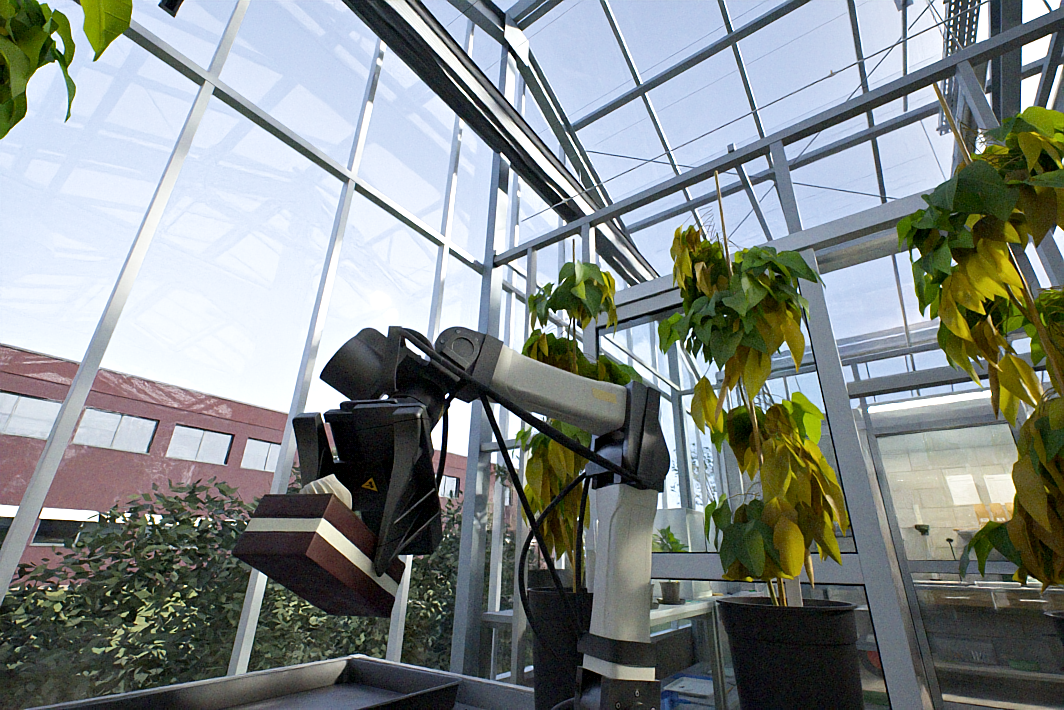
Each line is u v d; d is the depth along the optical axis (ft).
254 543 0.950
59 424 4.139
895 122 11.960
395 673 3.457
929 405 17.520
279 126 6.493
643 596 1.699
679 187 7.464
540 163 10.221
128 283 4.752
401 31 7.588
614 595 1.658
